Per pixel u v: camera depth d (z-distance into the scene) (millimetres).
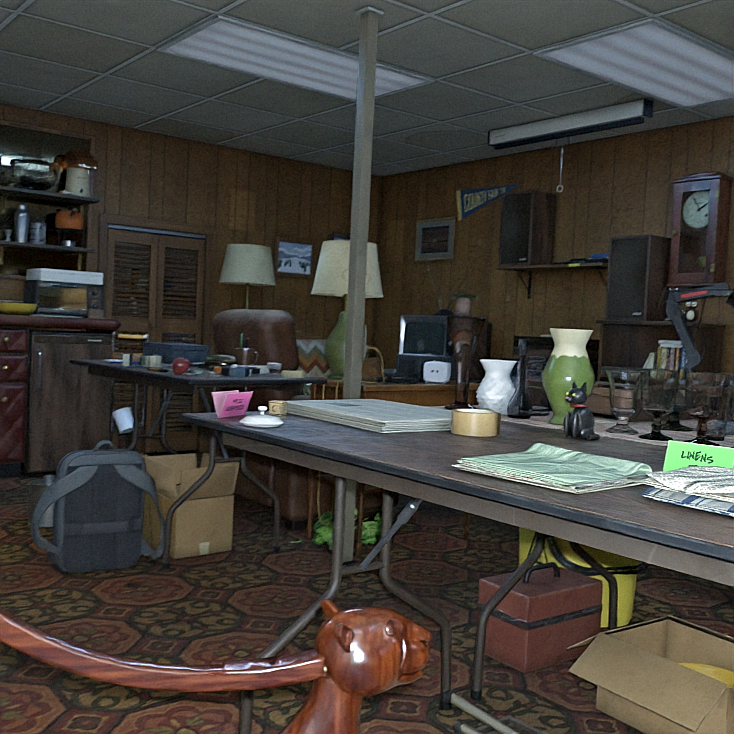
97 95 4815
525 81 4164
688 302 4448
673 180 4717
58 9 3480
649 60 3733
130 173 5601
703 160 4719
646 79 4006
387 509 1960
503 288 5878
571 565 2731
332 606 1124
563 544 2768
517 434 1793
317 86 4386
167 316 5853
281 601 2894
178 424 5958
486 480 1214
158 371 3329
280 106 4865
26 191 4952
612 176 5187
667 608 3017
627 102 4446
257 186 6208
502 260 5573
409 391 3605
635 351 5024
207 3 3337
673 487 1073
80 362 3802
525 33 3501
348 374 3372
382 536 1967
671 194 4872
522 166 5754
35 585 2939
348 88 4395
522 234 5441
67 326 4870
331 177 6615
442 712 2109
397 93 4484
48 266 5303
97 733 1921
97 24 3638
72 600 2804
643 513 1034
